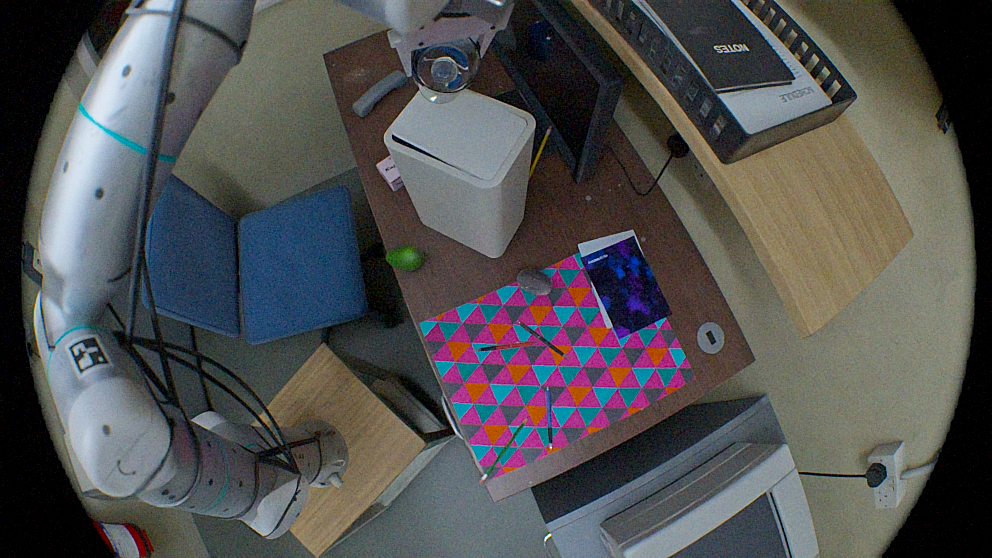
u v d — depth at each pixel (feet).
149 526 3.495
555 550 4.656
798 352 2.517
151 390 0.821
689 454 2.897
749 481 2.129
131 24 0.497
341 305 4.146
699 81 1.272
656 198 3.503
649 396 2.986
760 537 2.086
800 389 2.585
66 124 2.591
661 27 1.482
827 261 1.264
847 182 1.376
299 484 1.745
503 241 3.105
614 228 3.414
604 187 3.534
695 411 4.056
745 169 1.379
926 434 1.277
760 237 1.301
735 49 1.416
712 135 1.353
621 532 2.344
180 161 4.423
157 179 0.706
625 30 1.522
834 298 1.220
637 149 3.656
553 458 2.861
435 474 4.992
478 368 3.070
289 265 4.282
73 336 0.632
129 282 4.125
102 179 0.562
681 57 1.295
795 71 1.450
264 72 4.055
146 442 0.687
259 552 4.529
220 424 1.774
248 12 0.711
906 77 0.996
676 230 3.408
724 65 1.381
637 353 3.090
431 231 3.415
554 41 2.430
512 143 2.339
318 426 2.876
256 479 1.416
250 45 3.637
